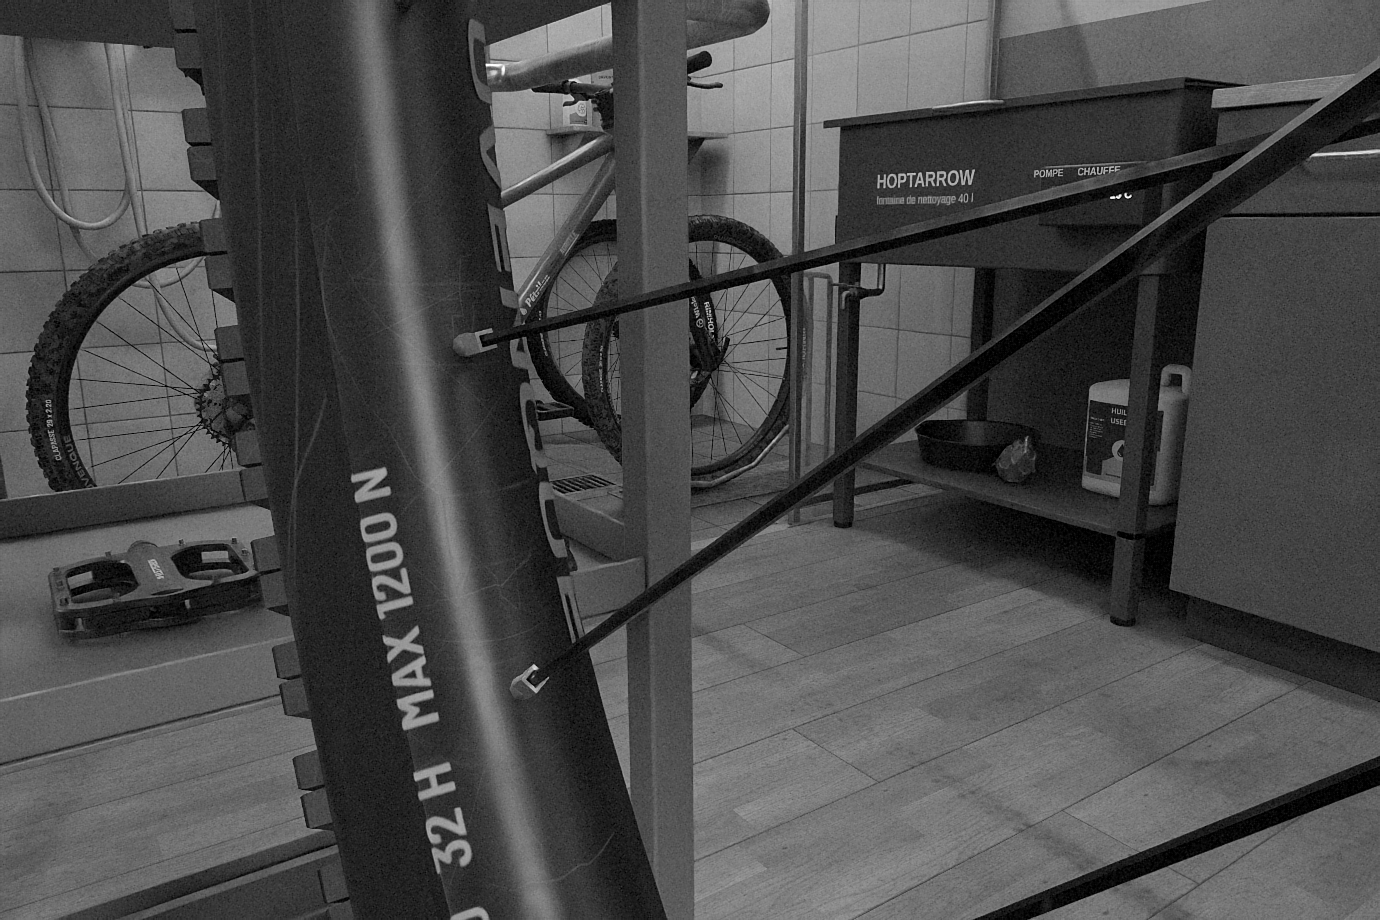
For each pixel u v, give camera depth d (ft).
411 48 0.557
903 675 5.373
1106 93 5.519
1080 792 4.268
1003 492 6.748
